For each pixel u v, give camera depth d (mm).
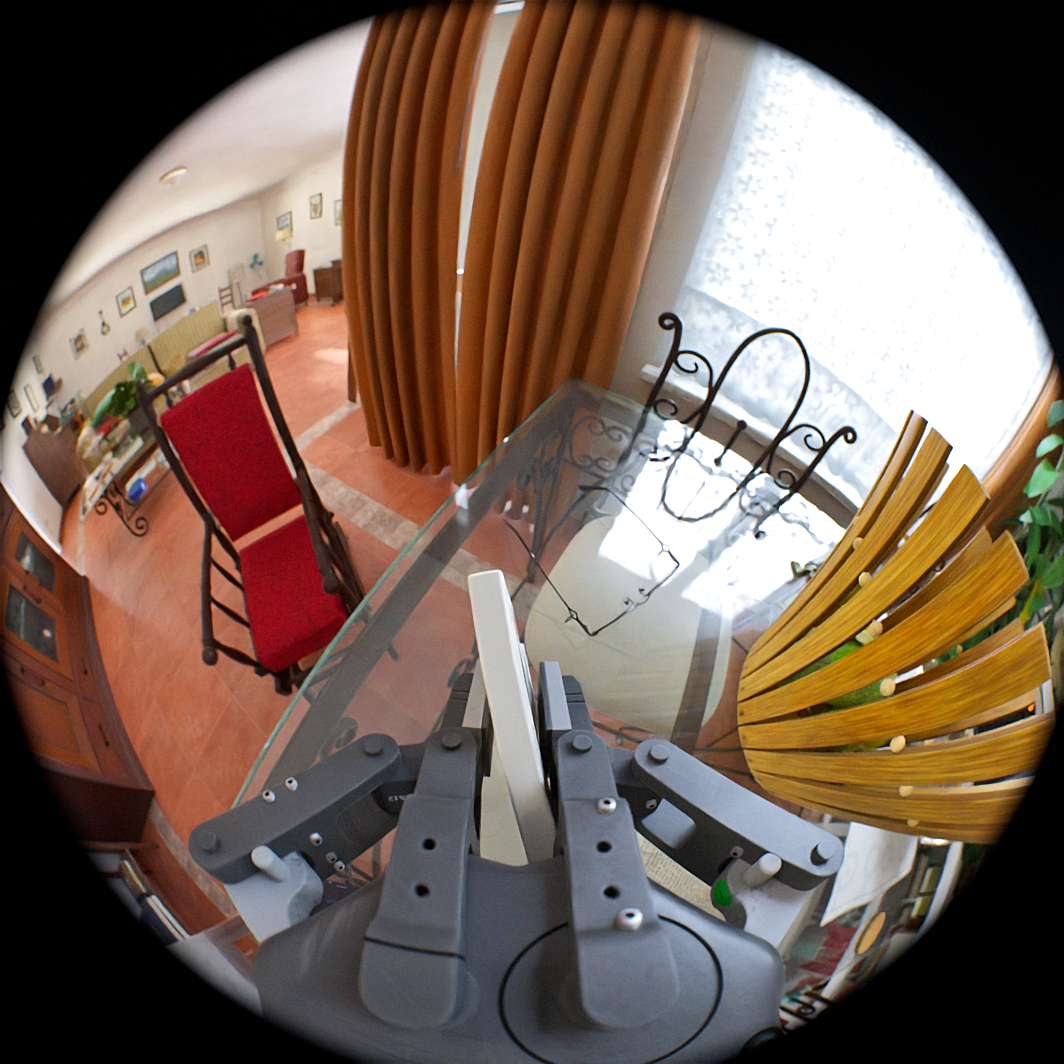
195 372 329
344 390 1705
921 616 67
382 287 691
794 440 627
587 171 316
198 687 620
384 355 887
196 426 390
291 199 1914
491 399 878
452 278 642
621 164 287
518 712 64
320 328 2458
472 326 732
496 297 620
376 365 968
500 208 434
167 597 739
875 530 118
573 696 92
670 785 50
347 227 539
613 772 61
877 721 80
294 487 686
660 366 753
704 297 518
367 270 660
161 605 707
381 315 765
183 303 1910
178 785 357
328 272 2743
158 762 354
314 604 610
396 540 1145
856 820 78
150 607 675
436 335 862
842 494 616
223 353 361
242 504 586
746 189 261
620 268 483
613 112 178
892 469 109
